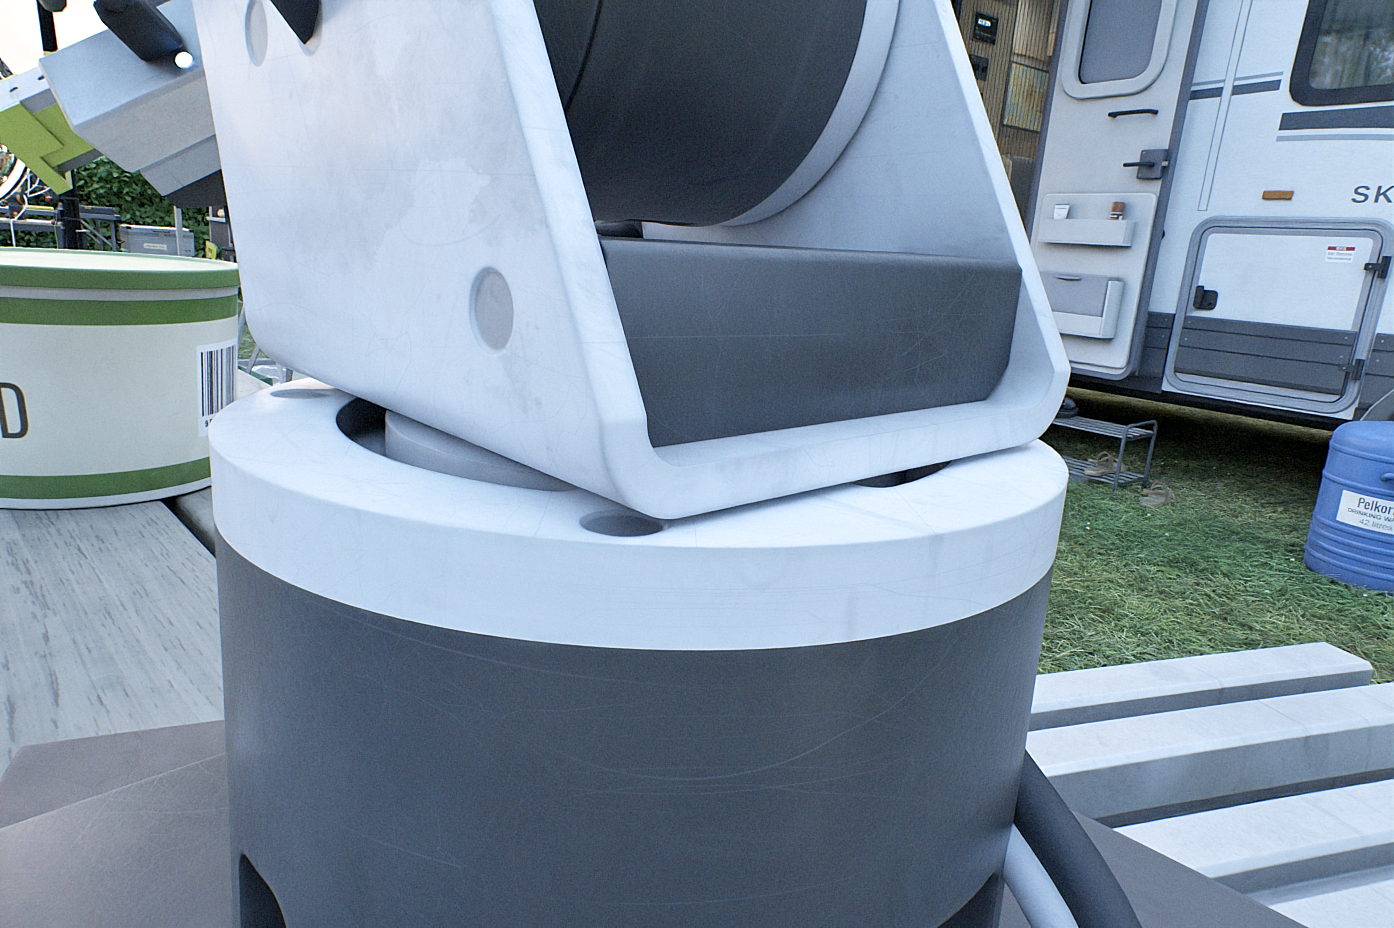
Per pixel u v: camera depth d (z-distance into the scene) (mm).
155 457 468
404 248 80
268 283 105
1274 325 3285
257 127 102
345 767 76
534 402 68
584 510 73
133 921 121
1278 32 3215
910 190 116
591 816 71
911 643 74
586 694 69
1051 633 2211
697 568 67
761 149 112
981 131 110
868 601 71
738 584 67
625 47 91
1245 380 3372
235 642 85
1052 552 91
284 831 83
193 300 467
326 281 93
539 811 71
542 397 67
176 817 140
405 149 78
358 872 78
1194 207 3458
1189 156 3453
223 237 6564
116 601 357
